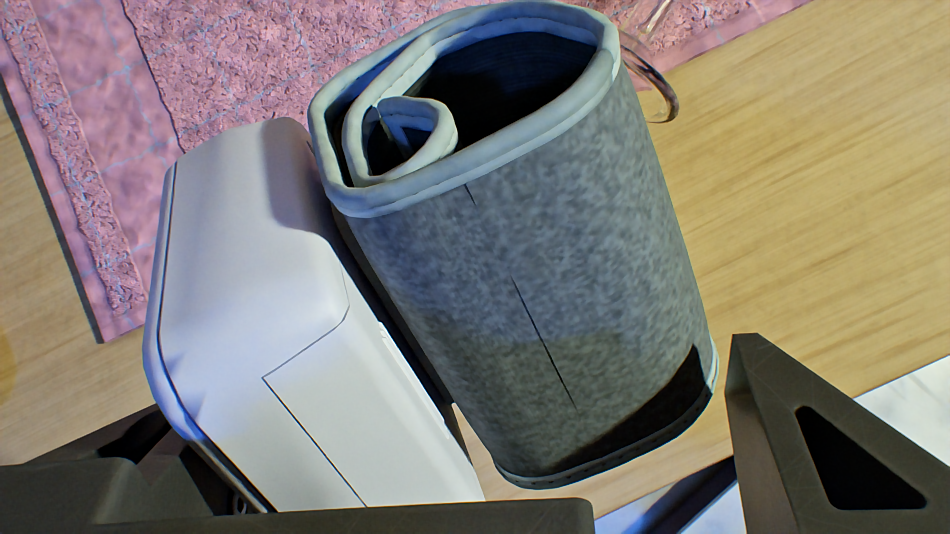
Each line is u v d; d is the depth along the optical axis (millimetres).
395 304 129
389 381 118
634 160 121
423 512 91
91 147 405
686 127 366
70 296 400
